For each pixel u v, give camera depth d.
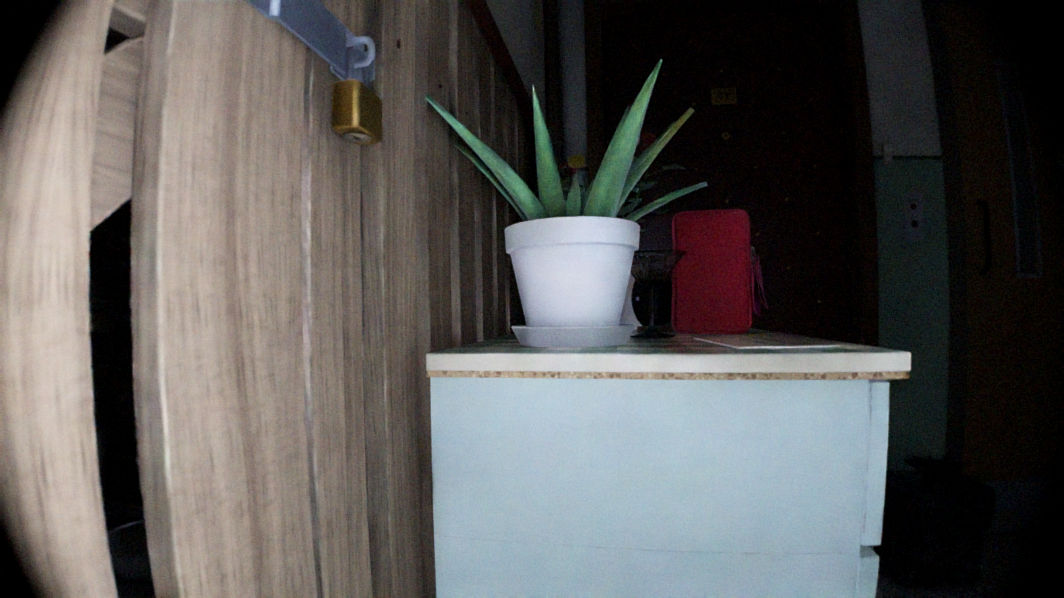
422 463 0.538
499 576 0.454
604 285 0.503
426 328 0.535
